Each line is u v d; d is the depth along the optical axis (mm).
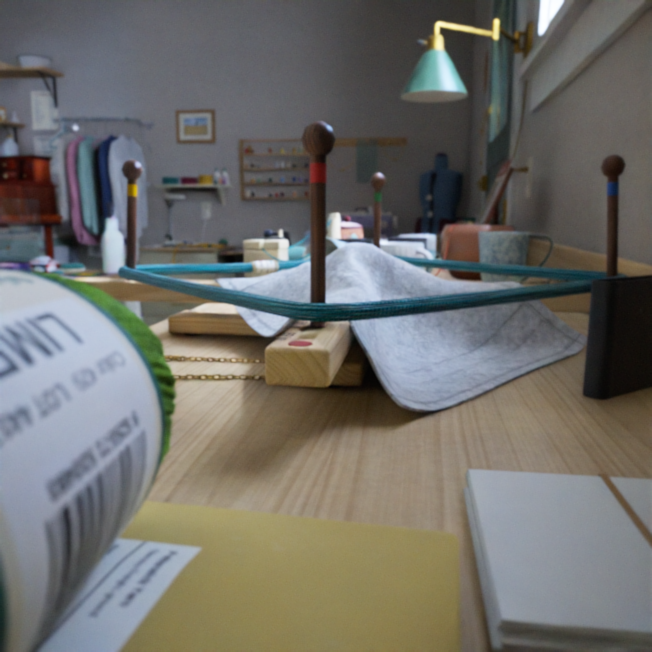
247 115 4583
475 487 268
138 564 192
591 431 376
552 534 228
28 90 4801
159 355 201
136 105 4695
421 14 4287
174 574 187
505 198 2217
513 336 598
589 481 274
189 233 4805
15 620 106
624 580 200
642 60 895
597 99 1126
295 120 4538
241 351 594
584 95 1220
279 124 4560
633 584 197
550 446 351
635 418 401
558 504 252
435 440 360
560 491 264
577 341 592
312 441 358
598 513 245
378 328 558
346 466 322
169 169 4741
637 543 222
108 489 143
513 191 2060
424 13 4283
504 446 351
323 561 206
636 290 442
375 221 869
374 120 4454
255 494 290
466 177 4427
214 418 398
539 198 1665
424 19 4290
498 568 206
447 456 336
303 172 4594
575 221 1262
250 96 4556
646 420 397
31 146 4876
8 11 4718
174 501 282
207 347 612
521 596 191
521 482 273
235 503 281
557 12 1256
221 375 490
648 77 869
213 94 4594
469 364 536
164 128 4693
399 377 470
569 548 219
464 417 402
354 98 4449
